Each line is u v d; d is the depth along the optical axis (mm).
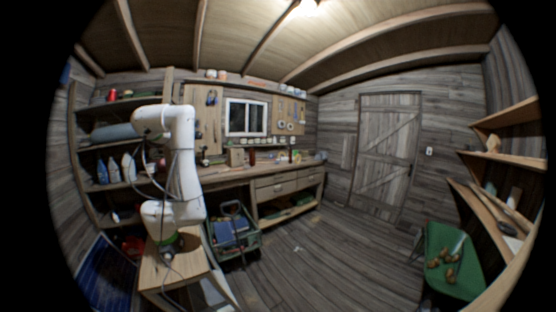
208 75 997
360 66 1246
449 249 512
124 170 481
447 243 558
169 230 334
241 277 819
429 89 895
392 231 1384
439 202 949
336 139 2138
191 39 569
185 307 371
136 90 559
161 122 298
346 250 1194
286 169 1371
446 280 291
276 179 1342
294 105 1953
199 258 363
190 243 422
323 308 586
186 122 364
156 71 651
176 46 558
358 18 549
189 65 881
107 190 430
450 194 835
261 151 1773
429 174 1063
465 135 649
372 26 591
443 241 598
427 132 1037
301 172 1572
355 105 1764
